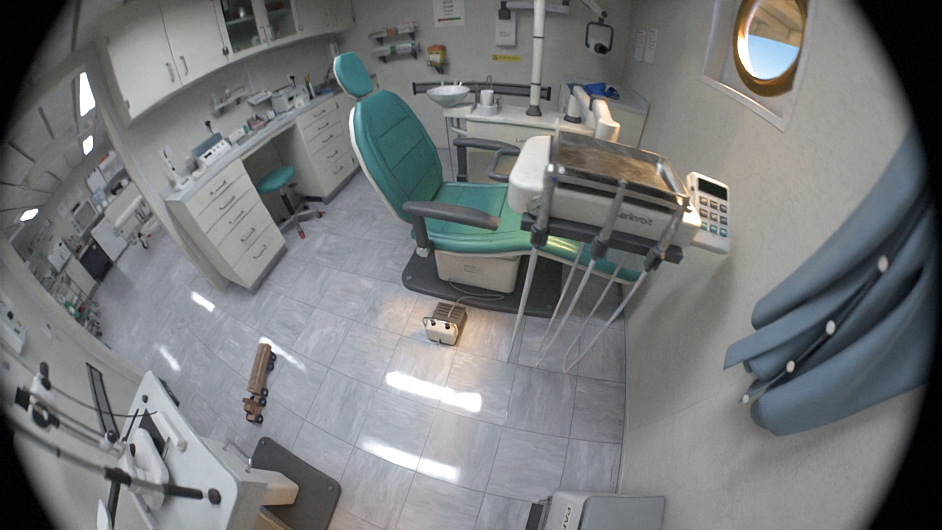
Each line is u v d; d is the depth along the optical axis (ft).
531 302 4.558
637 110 3.933
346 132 6.827
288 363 4.095
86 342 1.431
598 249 1.512
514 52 5.800
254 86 4.482
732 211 1.751
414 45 5.944
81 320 3.450
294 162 6.090
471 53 6.122
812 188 0.696
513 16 4.807
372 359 4.167
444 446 3.277
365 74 2.989
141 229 6.888
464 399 3.713
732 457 1.070
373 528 2.474
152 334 4.330
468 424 3.471
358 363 4.122
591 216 1.565
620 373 3.734
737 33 1.105
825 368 0.371
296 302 4.960
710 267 2.104
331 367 4.071
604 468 2.841
